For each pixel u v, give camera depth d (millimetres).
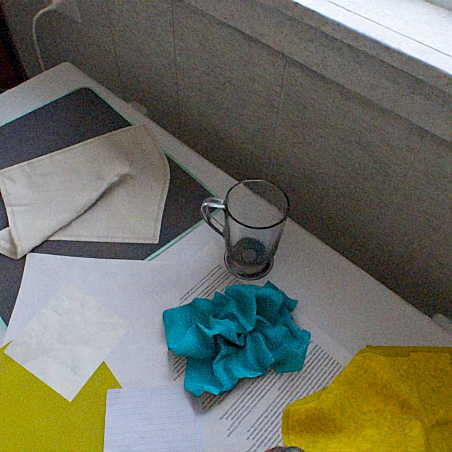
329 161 707
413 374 561
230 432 525
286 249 674
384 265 759
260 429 527
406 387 544
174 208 711
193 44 772
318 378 562
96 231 682
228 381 546
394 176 634
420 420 506
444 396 542
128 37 898
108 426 525
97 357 572
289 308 600
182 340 558
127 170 727
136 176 735
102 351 577
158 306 616
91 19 957
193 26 745
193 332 570
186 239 682
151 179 742
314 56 596
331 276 648
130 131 810
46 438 518
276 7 573
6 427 524
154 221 694
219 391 533
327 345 587
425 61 482
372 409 534
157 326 599
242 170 890
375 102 572
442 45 499
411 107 541
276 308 585
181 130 964
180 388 552
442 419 518
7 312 605
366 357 561
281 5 566
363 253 779
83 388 551
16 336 583
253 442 519
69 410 536
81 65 1116
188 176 751
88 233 680
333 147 683
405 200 645
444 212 610
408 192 633
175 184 740
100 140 795
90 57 1059
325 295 630
